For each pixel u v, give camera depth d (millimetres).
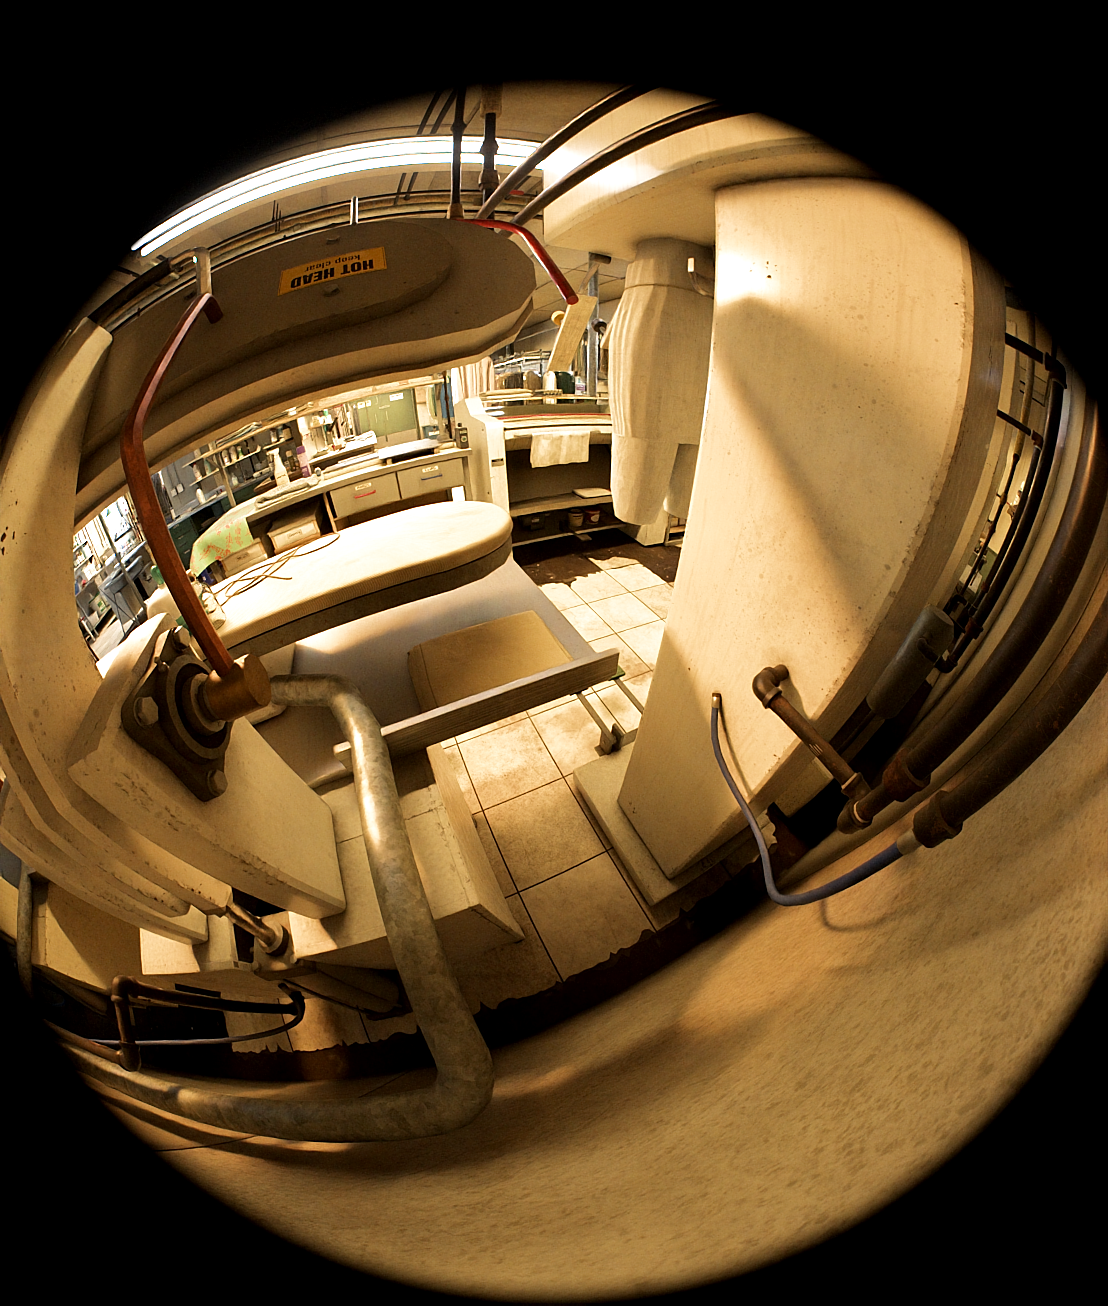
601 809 1134
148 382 57
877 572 250
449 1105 152
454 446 1820
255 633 397
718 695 543
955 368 74
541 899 1028
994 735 254
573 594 2214
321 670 597
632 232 257
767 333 214
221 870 186
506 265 207
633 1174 76
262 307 119
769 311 192
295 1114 106
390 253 146
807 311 159
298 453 1632
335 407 4934
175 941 239
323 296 141
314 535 1634
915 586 263
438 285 189
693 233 223
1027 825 93
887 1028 86
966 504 228
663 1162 79
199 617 147
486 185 206
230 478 2870
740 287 194
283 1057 527
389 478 1604
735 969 433
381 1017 464
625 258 372
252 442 2752
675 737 708
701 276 297
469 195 593
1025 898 56
